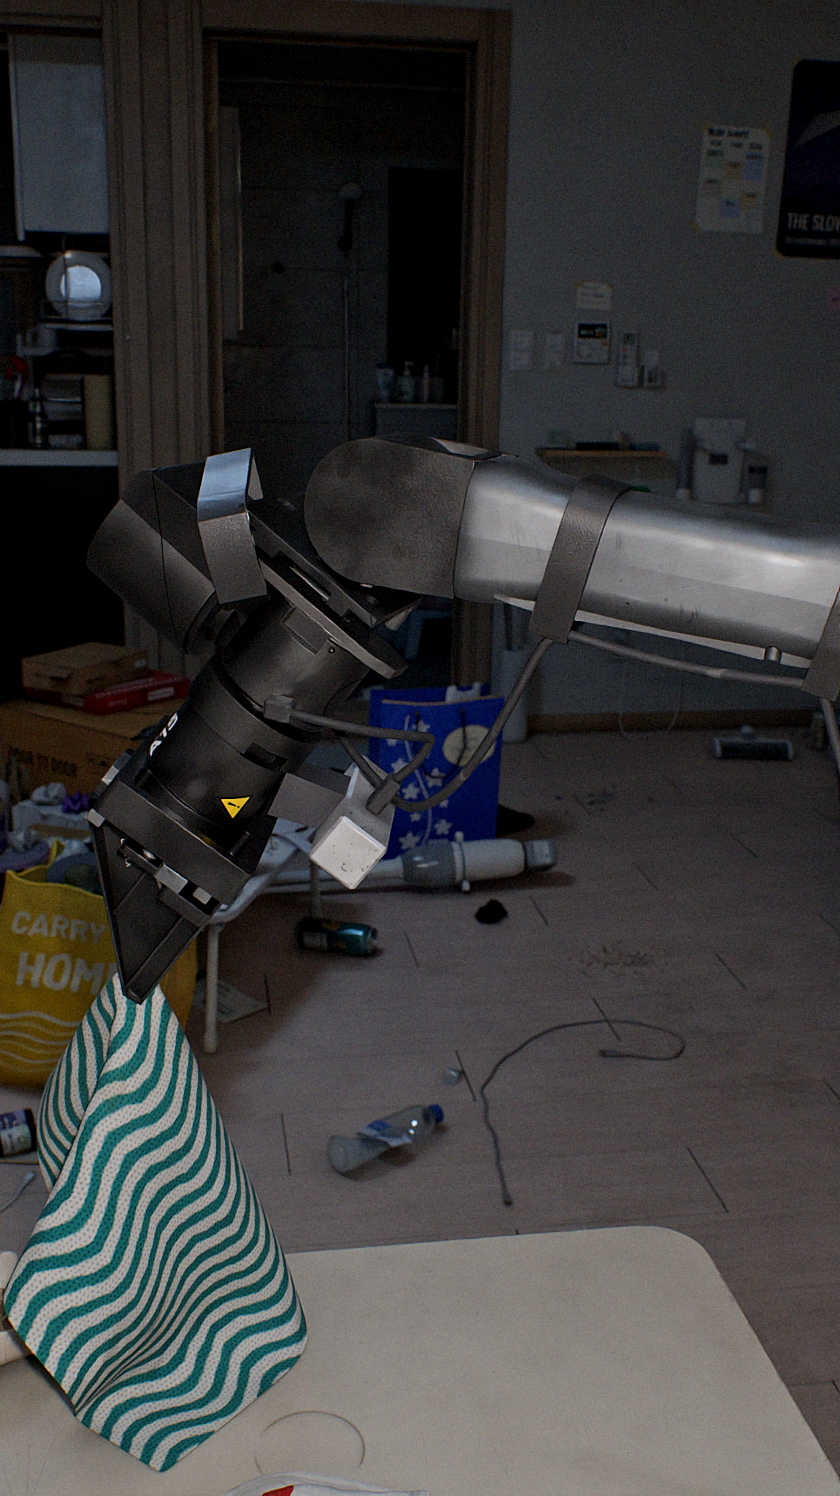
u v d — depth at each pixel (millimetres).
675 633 570
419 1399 741
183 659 4535
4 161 5679
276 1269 775
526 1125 2391
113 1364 689
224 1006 2791
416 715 3429
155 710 3778
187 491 619
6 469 4686
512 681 4602
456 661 4747
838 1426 1738
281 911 3261
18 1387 744
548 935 3158
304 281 5855
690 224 4425
